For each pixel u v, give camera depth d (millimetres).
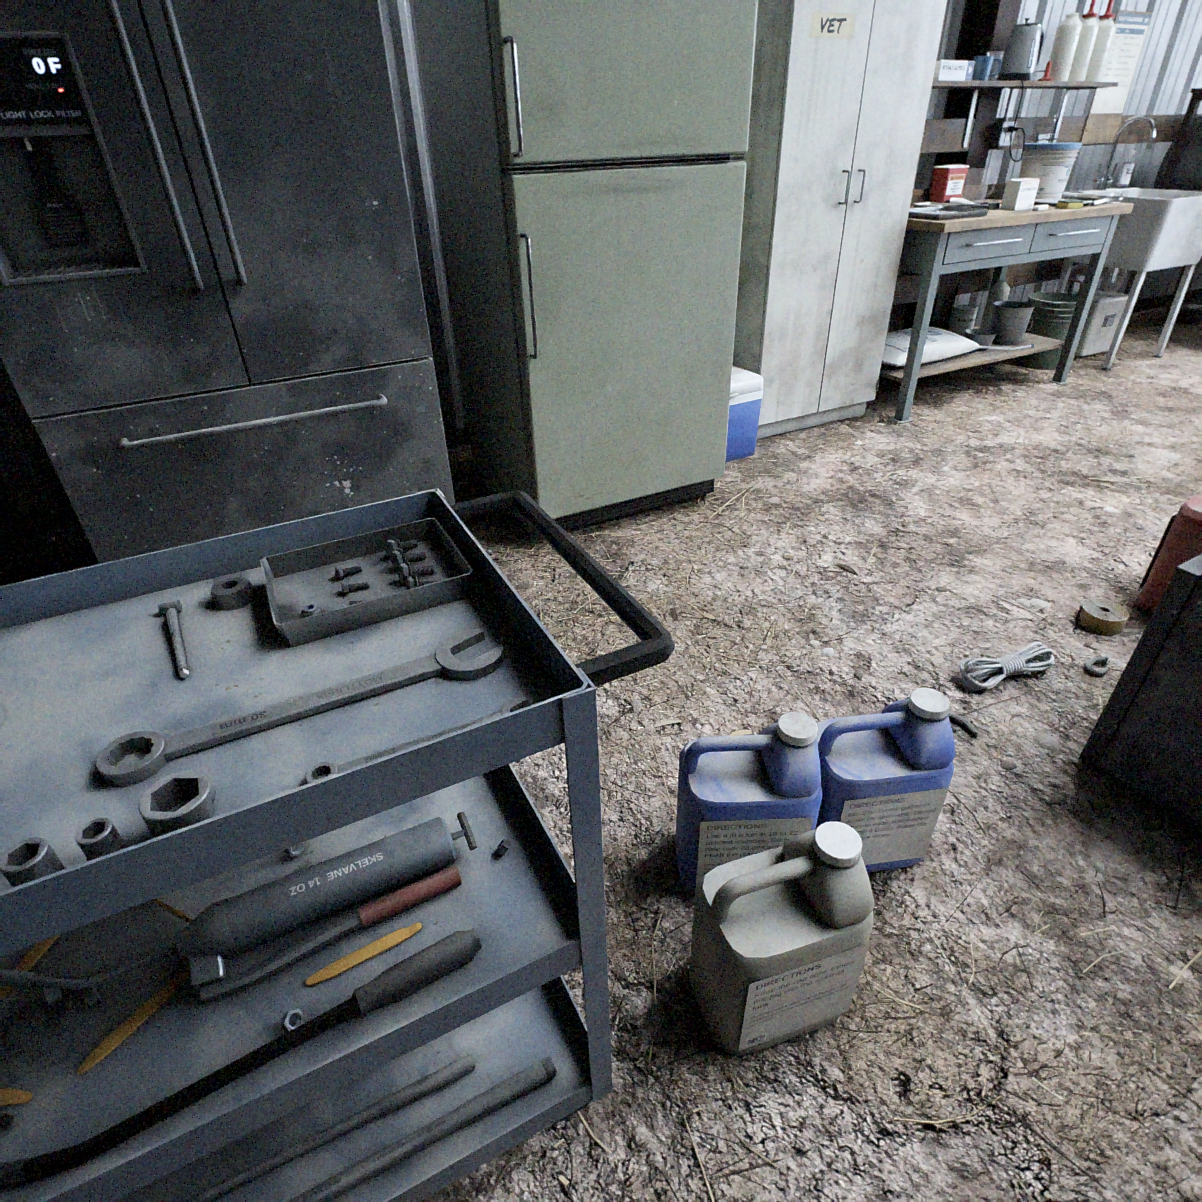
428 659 663
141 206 1473
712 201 2130
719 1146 1011
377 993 720
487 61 1772
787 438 3284
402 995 727
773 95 2569
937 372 3449
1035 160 3511
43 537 2653
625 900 1341
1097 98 3788
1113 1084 1061
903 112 2768
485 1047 1007
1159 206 3587
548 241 1966
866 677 1859
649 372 2313
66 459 1625
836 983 1062
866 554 2387
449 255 2467
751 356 3079
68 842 511
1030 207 3299
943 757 1233
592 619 2113
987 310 3988
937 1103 1048
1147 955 1223
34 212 1478
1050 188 3547
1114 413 3453
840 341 3179
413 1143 893
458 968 765
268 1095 630
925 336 3218
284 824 495
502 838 905
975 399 3674
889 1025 1141
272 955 783
